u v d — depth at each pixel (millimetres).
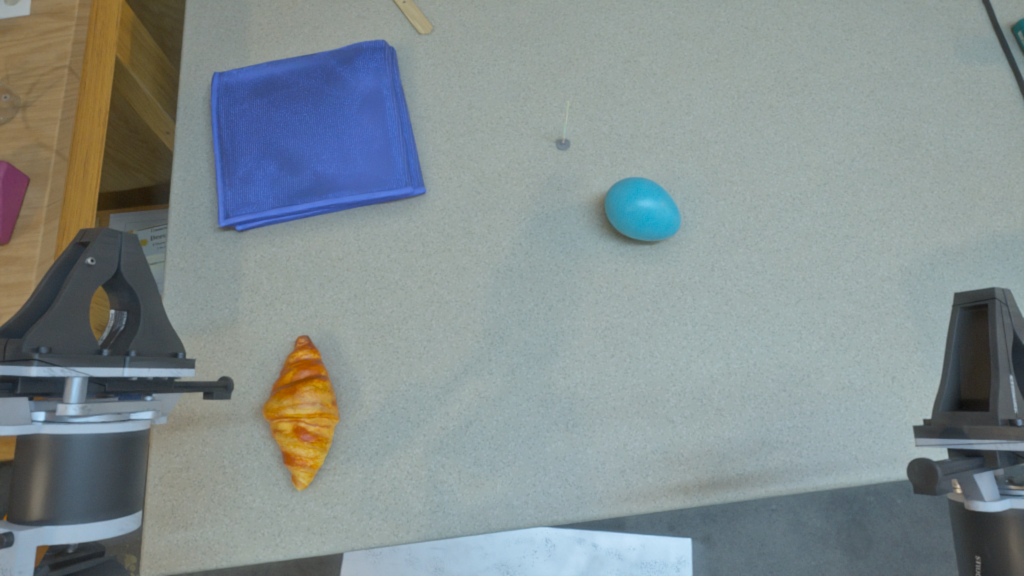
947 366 310
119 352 331
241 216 641
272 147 670
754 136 701
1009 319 312
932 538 1261
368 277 643
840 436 586
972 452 288
